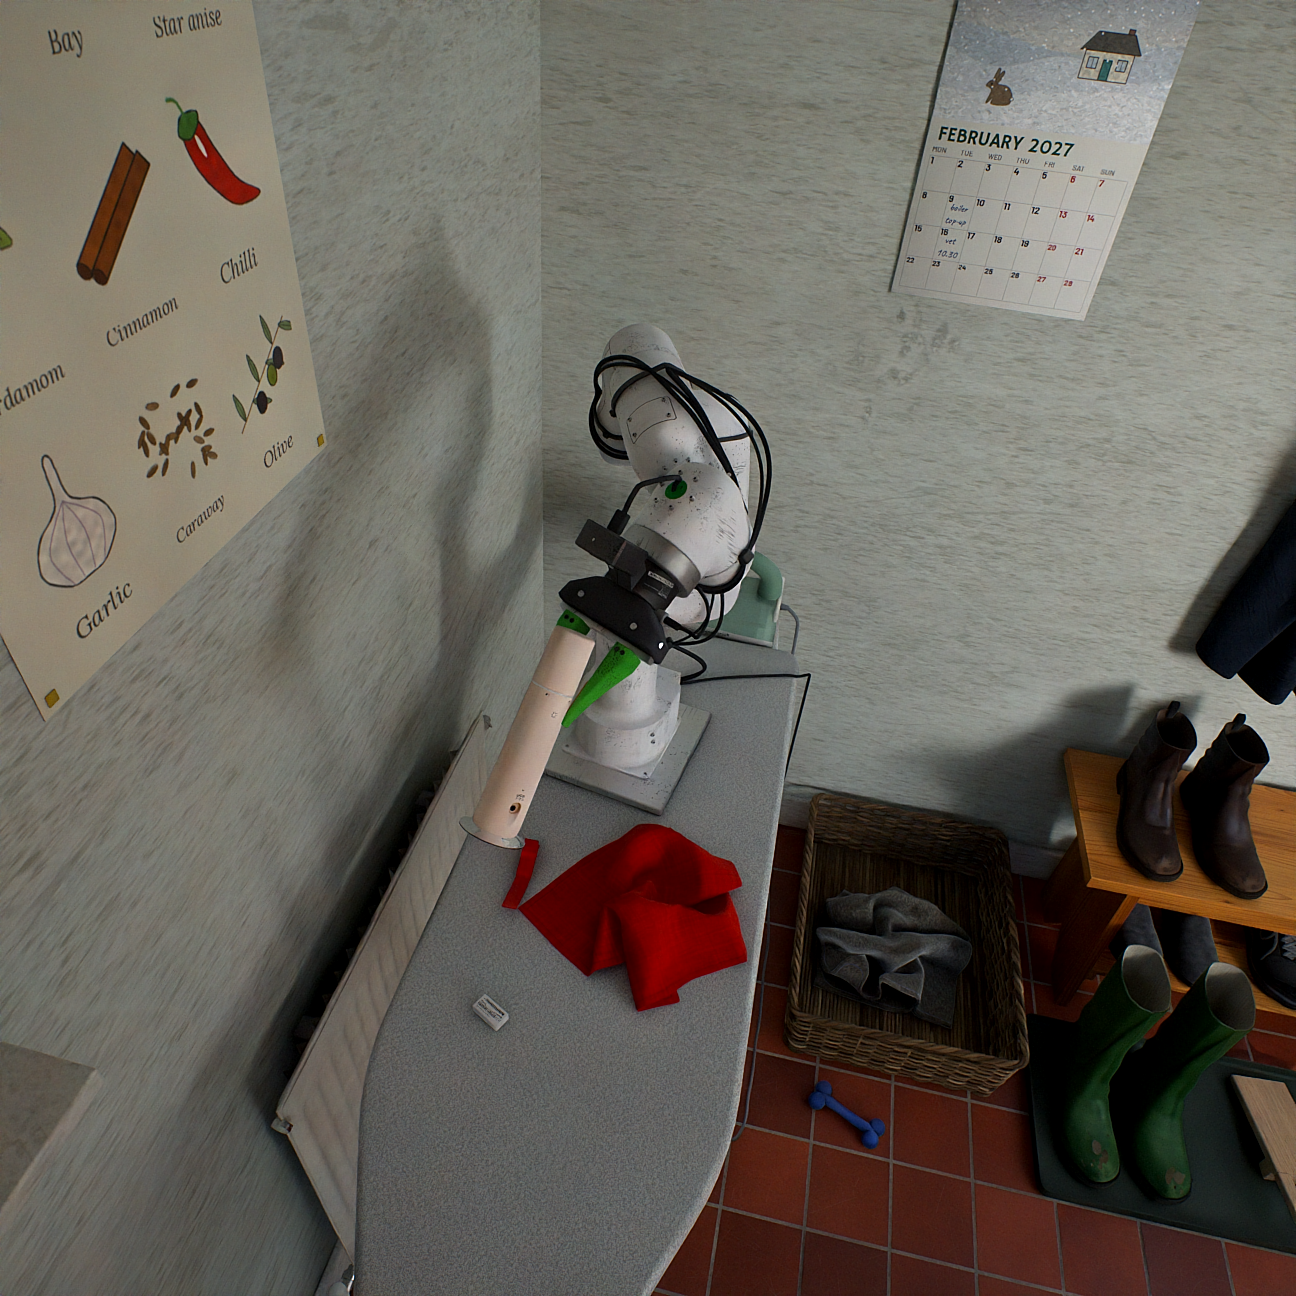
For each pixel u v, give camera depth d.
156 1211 0.899
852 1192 1.653
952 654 1.865
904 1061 1.771
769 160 1.362
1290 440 1.453
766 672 1.396
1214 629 1.646
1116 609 1.717
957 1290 1.544
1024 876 2.218
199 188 0.681
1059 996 1.947
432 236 1.101
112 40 0.573
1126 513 1.592
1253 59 1.160
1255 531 1.561
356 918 1.284
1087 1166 1.667
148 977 0.815
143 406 0.669
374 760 1.240
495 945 1.017
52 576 0.614
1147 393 1.456
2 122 0.509
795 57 1.271
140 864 0.774
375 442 1.060
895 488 1.658
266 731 0.941
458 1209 0.815
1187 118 1.216
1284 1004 1.820
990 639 1.822
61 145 0.552
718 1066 0.931
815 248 1.427
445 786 1.364
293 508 0.910
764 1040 1.862
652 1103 0.898
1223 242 1.299
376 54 0.893
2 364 0.542
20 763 0.620
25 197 0.534
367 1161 0.840
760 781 1.228
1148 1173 1.668
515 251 1.400
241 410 0.789
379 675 1.202
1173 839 1.676
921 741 2.033
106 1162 0.801
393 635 1.223
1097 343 1.425
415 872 1.281
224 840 0.900
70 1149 0.748
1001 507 1.637
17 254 0.537
